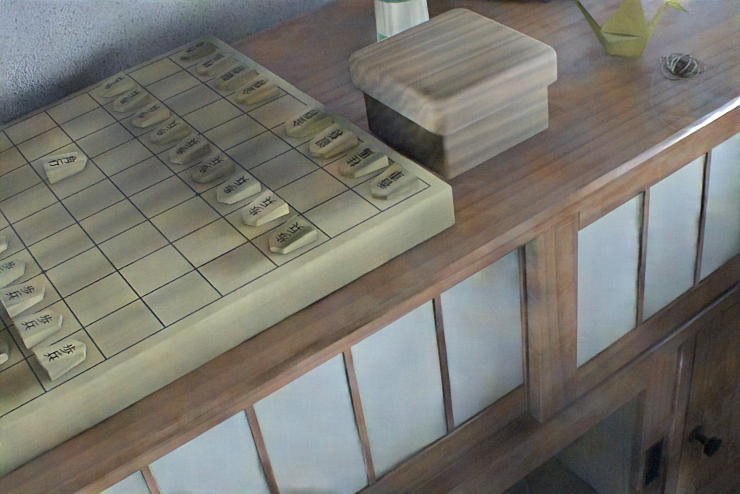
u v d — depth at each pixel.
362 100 0.784
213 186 0.659
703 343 0.897
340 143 0.668
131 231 0.630
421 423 0.730
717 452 1.054
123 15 0.854
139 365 0.541
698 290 0.852
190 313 0.560
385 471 0.731
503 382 0.770
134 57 0.880
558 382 0.778
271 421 0.632
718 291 0.877
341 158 0.666
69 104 0.780
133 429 0.536
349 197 0.630
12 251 0.630
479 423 0.771
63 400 0.520
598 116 0.727
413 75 0.673
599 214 0.707
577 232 0.701
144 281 0.588
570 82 0.770
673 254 0.803
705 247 0.831
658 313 0.828
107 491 0.574
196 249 0.607
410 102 0.663
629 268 0.771
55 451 0.529
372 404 0.685
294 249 0.594
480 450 0.782
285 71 0.839
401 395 0.700
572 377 0.788
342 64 0.836
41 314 0.568
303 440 0.659
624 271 0.768
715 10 0.843
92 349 0.546
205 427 0.546
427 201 0.619
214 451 0.613
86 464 0.519
